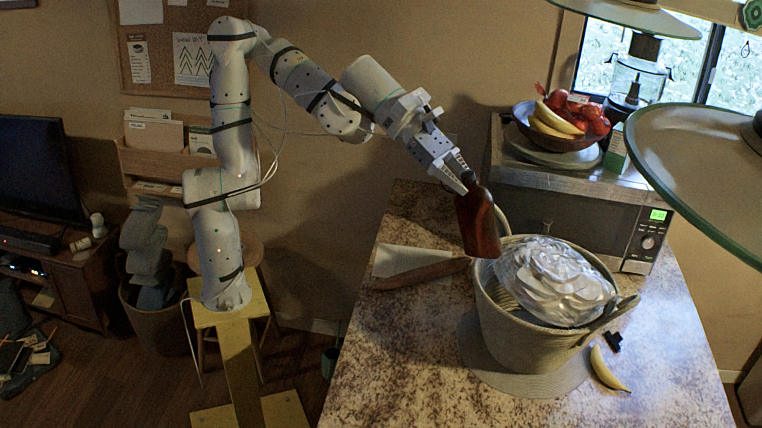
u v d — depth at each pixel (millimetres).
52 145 2034
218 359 2414
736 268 2059
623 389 1251
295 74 1285
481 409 1208
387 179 2101
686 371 1318
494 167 1529
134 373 2271
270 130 2060
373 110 1174
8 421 1898
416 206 1928
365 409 1188
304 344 2551
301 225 2289
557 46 1700
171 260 2356
